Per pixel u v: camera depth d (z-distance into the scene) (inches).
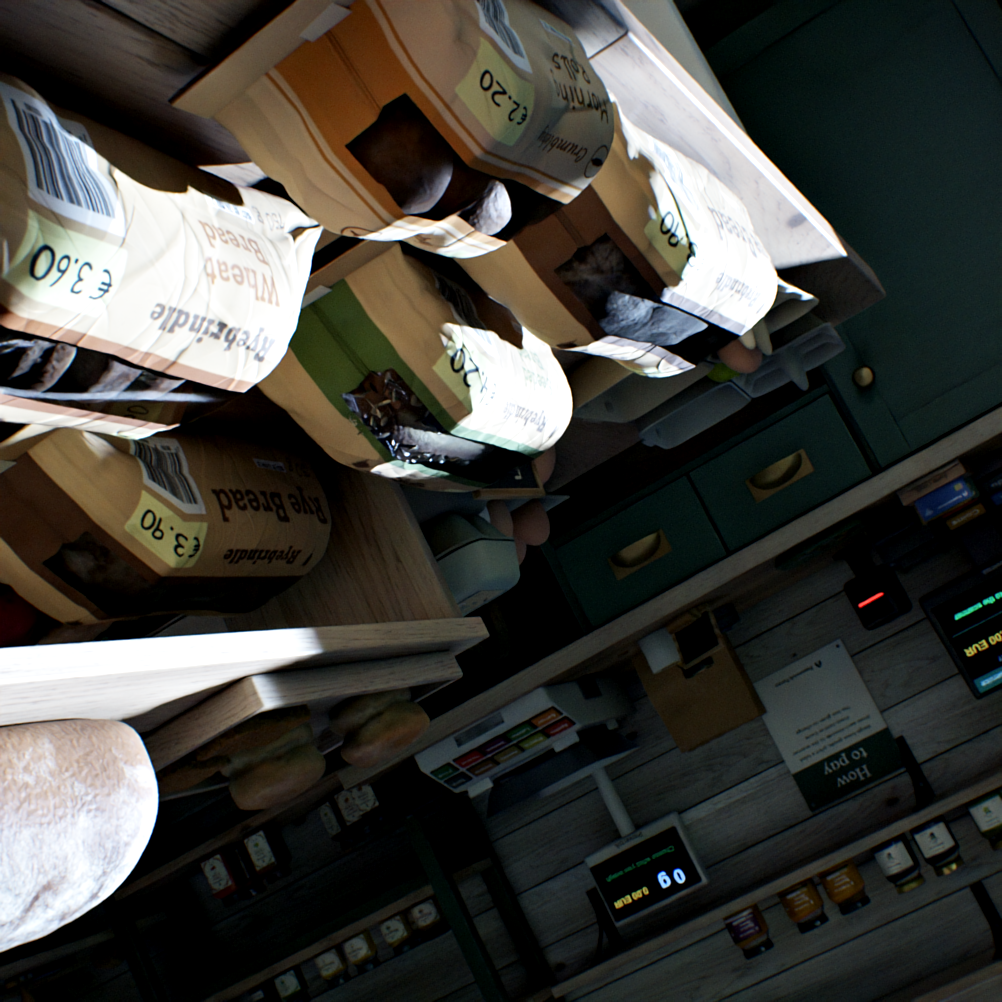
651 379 61.13
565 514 120.88
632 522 111.50
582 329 39.87
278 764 44.92
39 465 39.51
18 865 30.28
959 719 126.18
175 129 30.24
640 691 135.26
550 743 118.28
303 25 27.93
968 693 126.02
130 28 26.72
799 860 130.09
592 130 31.16
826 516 106.28
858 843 120.81
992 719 125.32
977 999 124.89
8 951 153.19
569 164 31.17
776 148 109.28
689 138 42.36
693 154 43.54
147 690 35.33
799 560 110.76
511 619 138.52
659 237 38.58
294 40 28.22
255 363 31.00
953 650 119.24
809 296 57.20
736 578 108.84
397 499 51.04
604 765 129.54
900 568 115.70
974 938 125.15
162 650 34.39
